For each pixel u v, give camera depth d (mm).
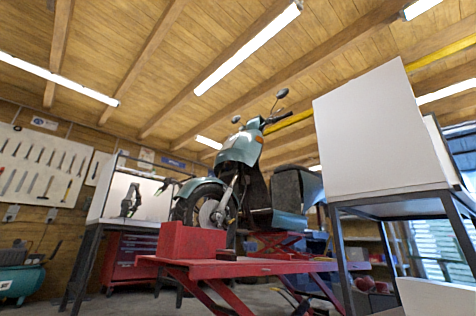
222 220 1260
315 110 1803
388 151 1300
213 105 2893
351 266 1678
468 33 1716
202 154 4175
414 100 1276
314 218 5133
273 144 3675
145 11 1771
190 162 4185
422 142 1190
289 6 1497
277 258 1437
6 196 2391
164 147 3886
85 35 2007
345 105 1603
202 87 2228
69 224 2708
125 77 2330
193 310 2073
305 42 1965
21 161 2538
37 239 2487
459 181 1702
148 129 3221
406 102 1303
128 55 2185
